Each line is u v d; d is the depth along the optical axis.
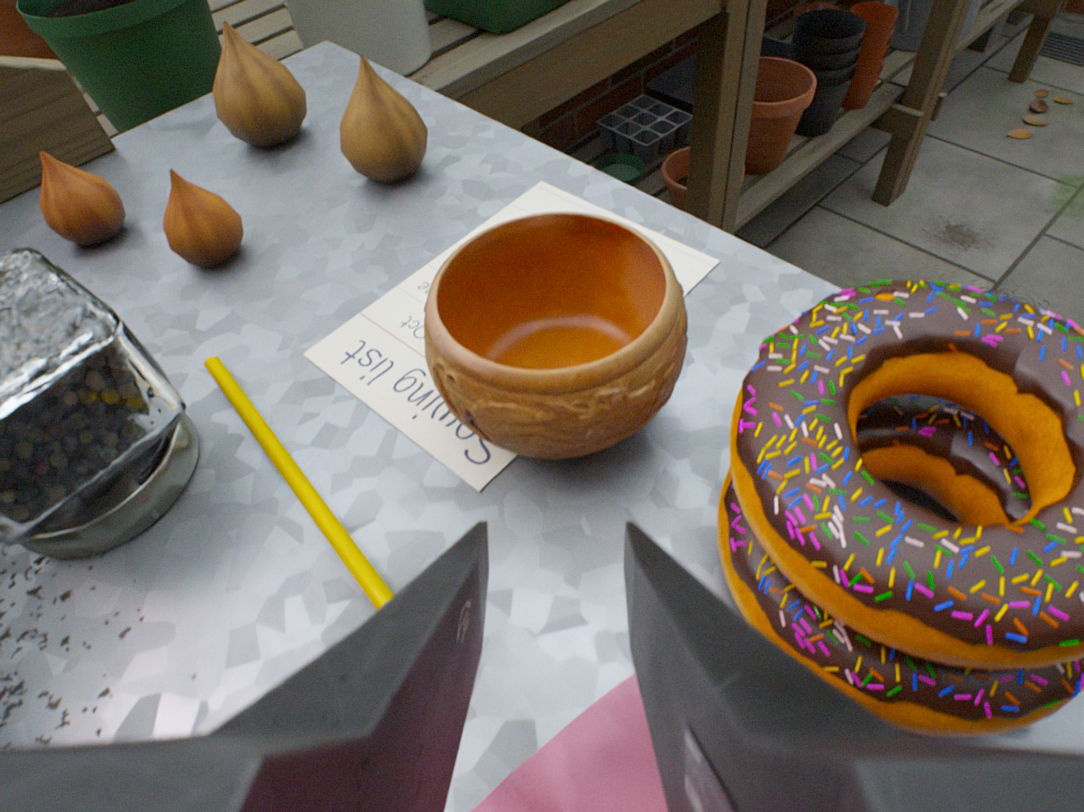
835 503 0.154
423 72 0.610
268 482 0.247
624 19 0.705
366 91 0.328
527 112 0.678
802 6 1.757
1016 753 0.051
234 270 0.326
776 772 0.060
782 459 0.162
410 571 0.220
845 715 0.071
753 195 1.316
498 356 0.263
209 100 0.440
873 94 1.507
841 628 0.167
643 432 0.247
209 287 0.320
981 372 0.177
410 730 0.080
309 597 0.218
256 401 0.272
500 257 0.252
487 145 0.376
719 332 0.274
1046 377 0.167
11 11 0.613
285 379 0.279
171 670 0.207
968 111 1.912
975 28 1.657
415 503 0.236
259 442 0.252
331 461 0.251
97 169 0.398
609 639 0.201
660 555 0.108
